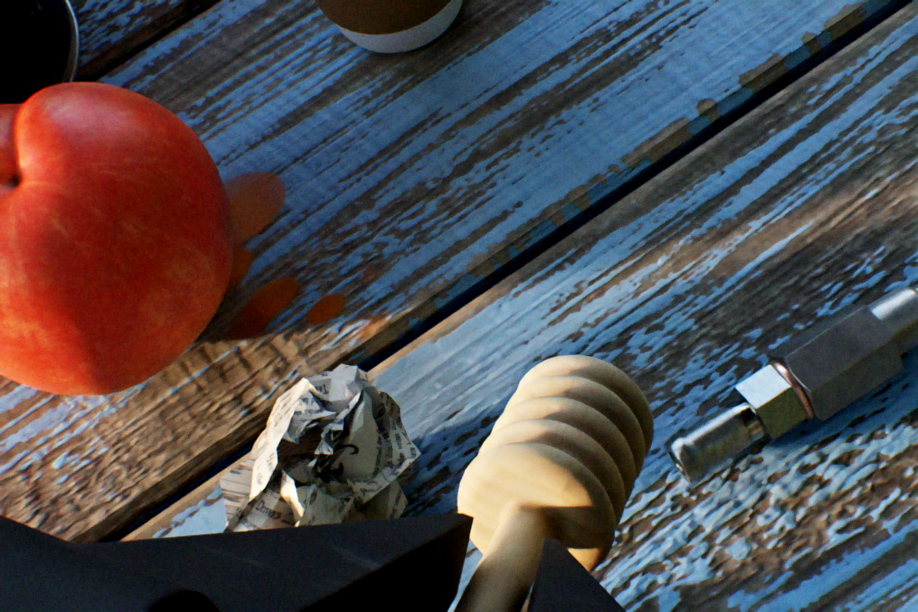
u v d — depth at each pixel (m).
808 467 0.303
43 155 0.292
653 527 0.304
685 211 0.339
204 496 0.330
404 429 0.311
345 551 0.109
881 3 0.357
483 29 0.377
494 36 0.375
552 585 0.114
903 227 0.325
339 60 0.382
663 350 0.323
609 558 0.303
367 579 0.104
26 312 0.288
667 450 0.302
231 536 0.104
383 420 0.303
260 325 0.348
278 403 0.313
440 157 0.361
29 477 0.342
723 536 0.300
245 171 0.371
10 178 0.297
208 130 0.380
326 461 0.294
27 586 0.068
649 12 0.368
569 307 0.333
